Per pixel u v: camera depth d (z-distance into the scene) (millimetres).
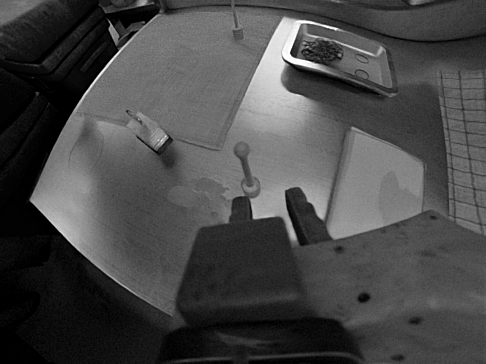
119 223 255
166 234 242
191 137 282
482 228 183
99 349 850
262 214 235
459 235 57
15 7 416
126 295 961
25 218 425
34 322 951
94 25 537
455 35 288
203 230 70
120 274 231
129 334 873
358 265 64
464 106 242
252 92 296
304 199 144
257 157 260
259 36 344
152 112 309
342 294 55
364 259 66
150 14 667
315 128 263
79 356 851
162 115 304
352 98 272
